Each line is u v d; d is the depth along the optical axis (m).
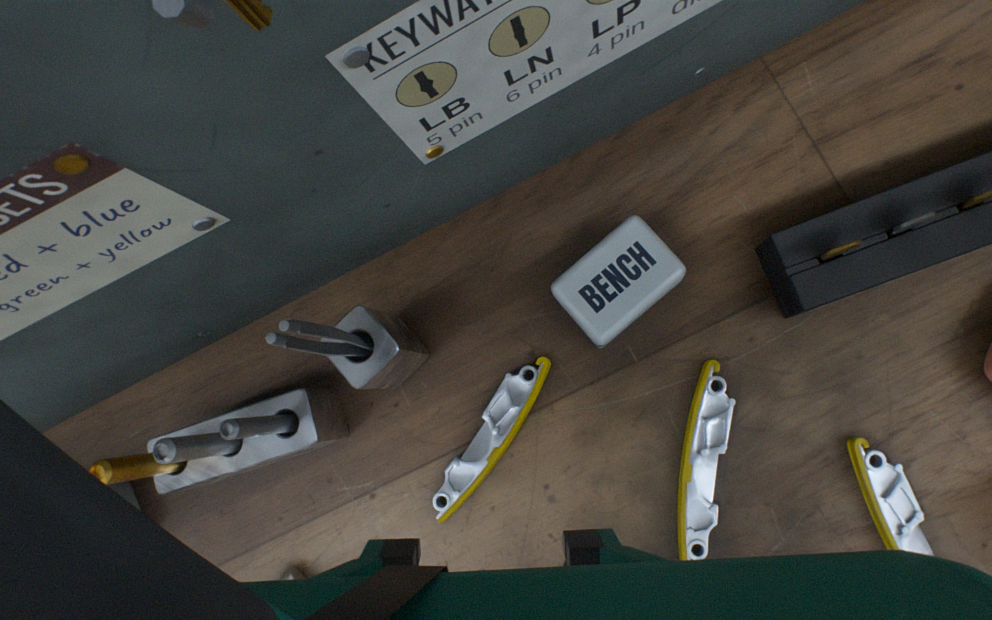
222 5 0.171
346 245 0.359
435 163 0.314
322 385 0.395
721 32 0.323
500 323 0.382
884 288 0.350
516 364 0.377
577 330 0.374
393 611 0.101
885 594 0.115
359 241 0.362
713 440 0.349
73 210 0.220
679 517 0.348
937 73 0.360
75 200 0.215
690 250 0.370
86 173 0.206
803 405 0.349
